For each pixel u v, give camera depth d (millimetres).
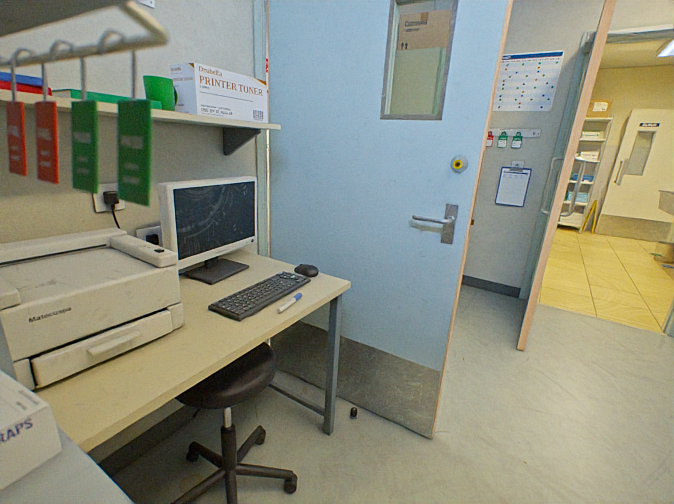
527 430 1597
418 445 1477
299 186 1539
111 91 1008
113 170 1056
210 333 894
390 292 1432
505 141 2814
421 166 1243
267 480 1286
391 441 1489
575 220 6002
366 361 1582
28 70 850
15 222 887
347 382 1672
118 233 957
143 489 1229
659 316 2885
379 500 1239
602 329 2599
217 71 1083
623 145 5529
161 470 1301
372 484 1295
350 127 1346
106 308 737
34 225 921
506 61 2712
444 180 1213
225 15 1269
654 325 2719
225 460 1177
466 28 1071
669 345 2432
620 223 5774
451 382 1893
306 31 1344
